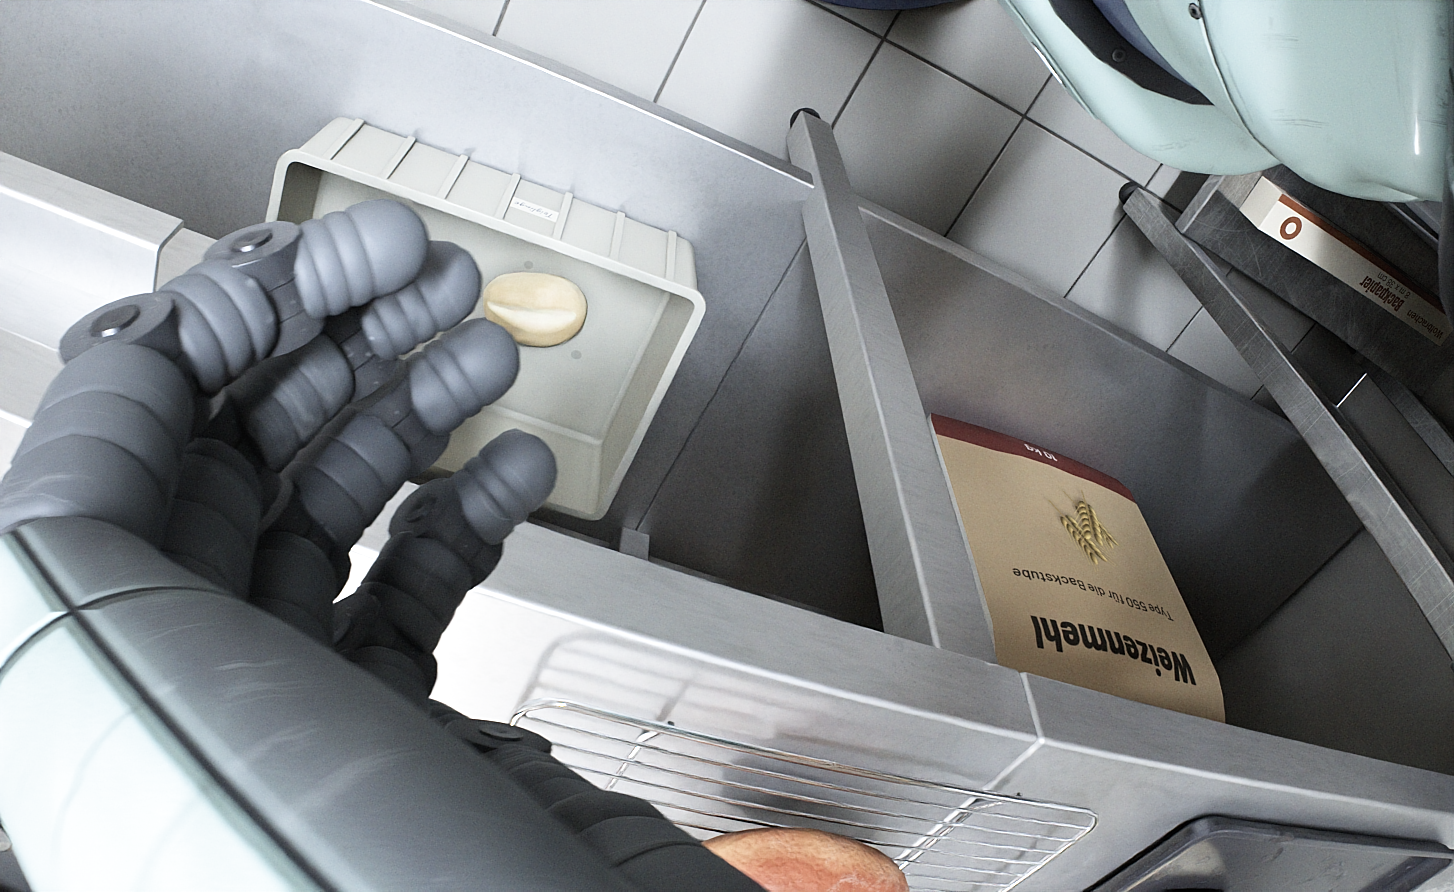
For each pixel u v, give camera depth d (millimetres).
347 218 106
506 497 151
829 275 773
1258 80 190
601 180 884
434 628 140
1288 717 1294
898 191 1158
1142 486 1165
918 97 1083
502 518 152
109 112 791
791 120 1085
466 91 820
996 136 1116
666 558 1197
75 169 822
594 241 833
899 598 495
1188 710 853
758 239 932
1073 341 1023
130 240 313
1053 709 401
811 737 368
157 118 802
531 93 827
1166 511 1196
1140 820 439
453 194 789
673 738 364
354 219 107
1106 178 1154
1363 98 170
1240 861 482
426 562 142
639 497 1132
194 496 94
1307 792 446
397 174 775
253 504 104
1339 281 1067
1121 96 295
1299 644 1327
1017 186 1158
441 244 132
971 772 393
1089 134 1116
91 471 66
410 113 828
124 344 82
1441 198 170
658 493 1130
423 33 783
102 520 64
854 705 355
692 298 832
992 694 390
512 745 131
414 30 780
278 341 103
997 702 387
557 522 1151
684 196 900
